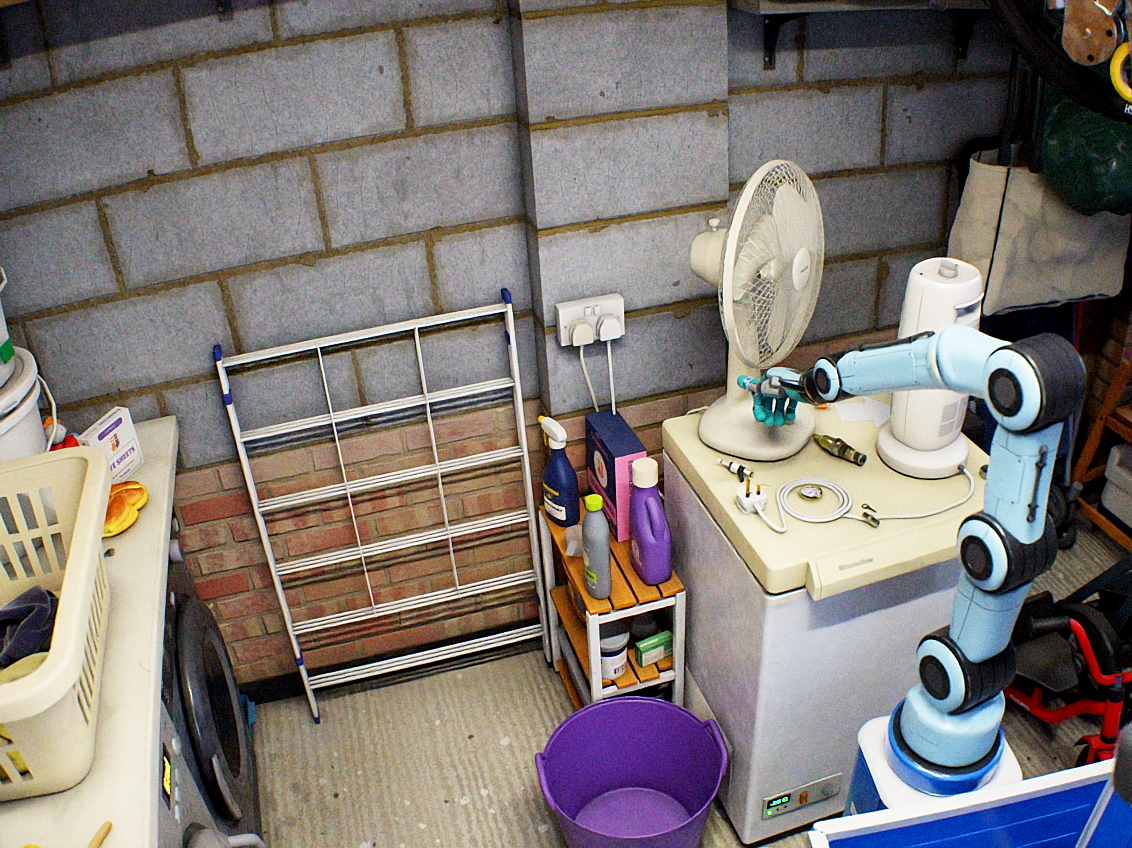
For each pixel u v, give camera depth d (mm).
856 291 2469
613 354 2229
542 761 2024
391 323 2146
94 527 1330
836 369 1522
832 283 2435
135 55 1700
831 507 1767
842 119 2211
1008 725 2326
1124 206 2049
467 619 2630
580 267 2097
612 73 1899
